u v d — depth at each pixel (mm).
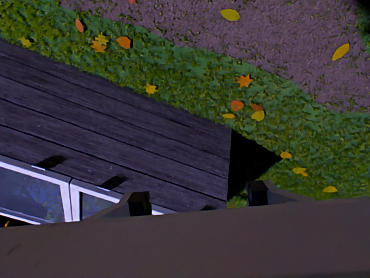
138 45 1332
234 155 1903
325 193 2087
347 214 81
